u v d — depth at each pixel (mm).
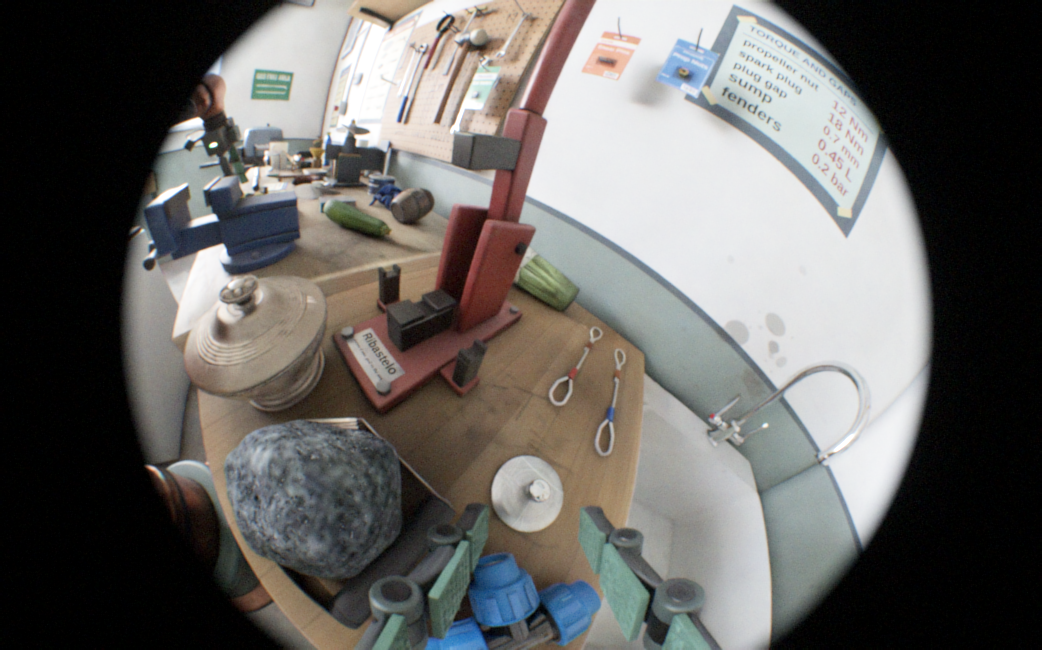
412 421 148
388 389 139
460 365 165
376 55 405
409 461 123
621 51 165
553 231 455
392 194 499
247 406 70
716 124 186
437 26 233
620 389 299
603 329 435
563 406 231
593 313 485
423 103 430
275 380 69
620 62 181
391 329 168
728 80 119
